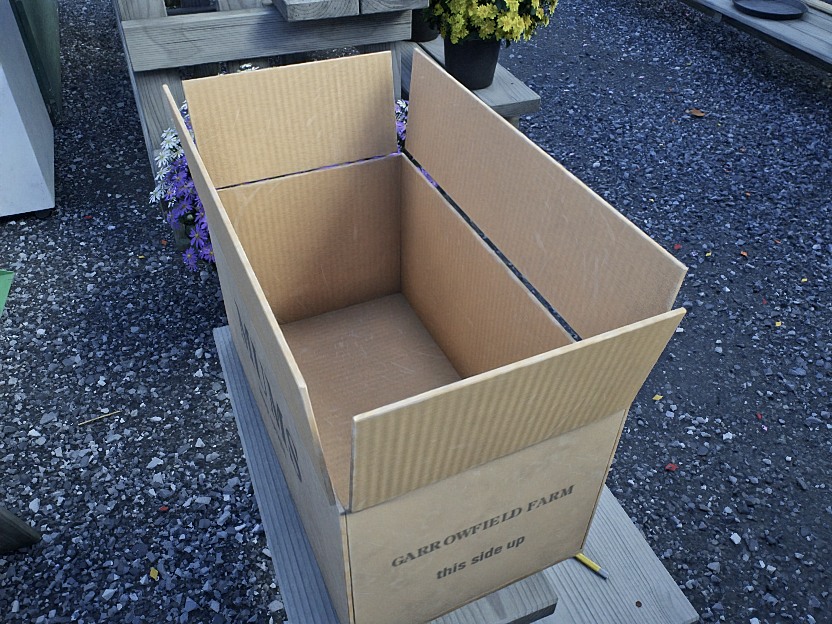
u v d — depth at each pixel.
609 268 0.485
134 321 1.443
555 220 0.532
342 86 0.700
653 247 0.442
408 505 0.447
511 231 0.592
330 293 0.836
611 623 0.777
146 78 1.358
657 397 1.306
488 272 0.639
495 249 1.669
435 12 1.540
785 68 2.596
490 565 0.556
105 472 1.158
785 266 1.646
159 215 1.745
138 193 1.821
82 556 1.037
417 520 0.463
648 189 1.895
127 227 1.702
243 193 0.705
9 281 1.521
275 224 0.744
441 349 0.805
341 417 0.727
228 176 0.693
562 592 0.803
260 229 0.740
